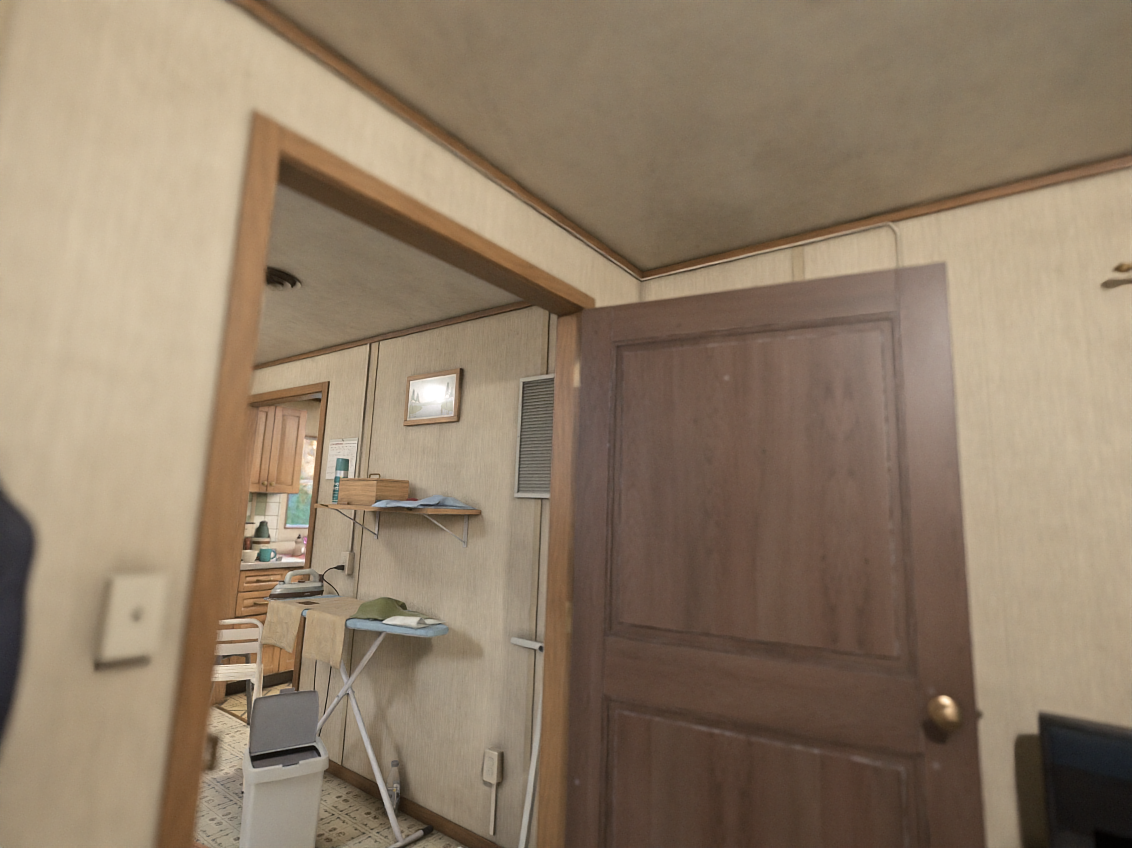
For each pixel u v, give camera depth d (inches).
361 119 49.97
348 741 114.66
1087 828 48.12
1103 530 54.35
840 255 72.18
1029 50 44.68
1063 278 58.82
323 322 119.65
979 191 63.71
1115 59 45.24
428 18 43.74
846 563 56.37
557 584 71.72
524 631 92.83
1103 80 47.41
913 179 62.10
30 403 31.57
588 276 77.35
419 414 115.32
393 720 107.88
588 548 68.38
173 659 36.21
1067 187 59.71
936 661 51.87
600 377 71.14
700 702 60.20
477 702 96.48
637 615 64.72
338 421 133.26
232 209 40.81
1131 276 55.77
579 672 66.52
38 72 32.73
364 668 115.01
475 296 101.60
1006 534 58.55
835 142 56.45
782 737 56.74
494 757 90.76
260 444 179.36
